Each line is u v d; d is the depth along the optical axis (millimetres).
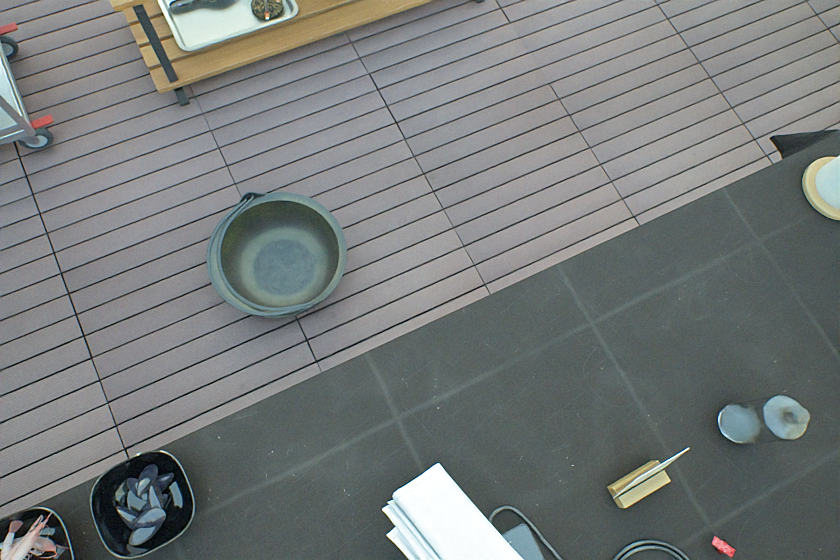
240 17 2048
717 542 1042
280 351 1855
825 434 1138
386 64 2195
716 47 2340
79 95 2057
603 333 1163
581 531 1050
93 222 1925
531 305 1168
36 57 2088
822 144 1337
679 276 1212
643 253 1221
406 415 1086
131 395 1775
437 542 930
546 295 1177
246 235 1914
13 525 943
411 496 985
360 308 1911
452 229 2018
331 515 1025
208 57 1993
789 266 1239
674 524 1067
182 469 963
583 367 1139
